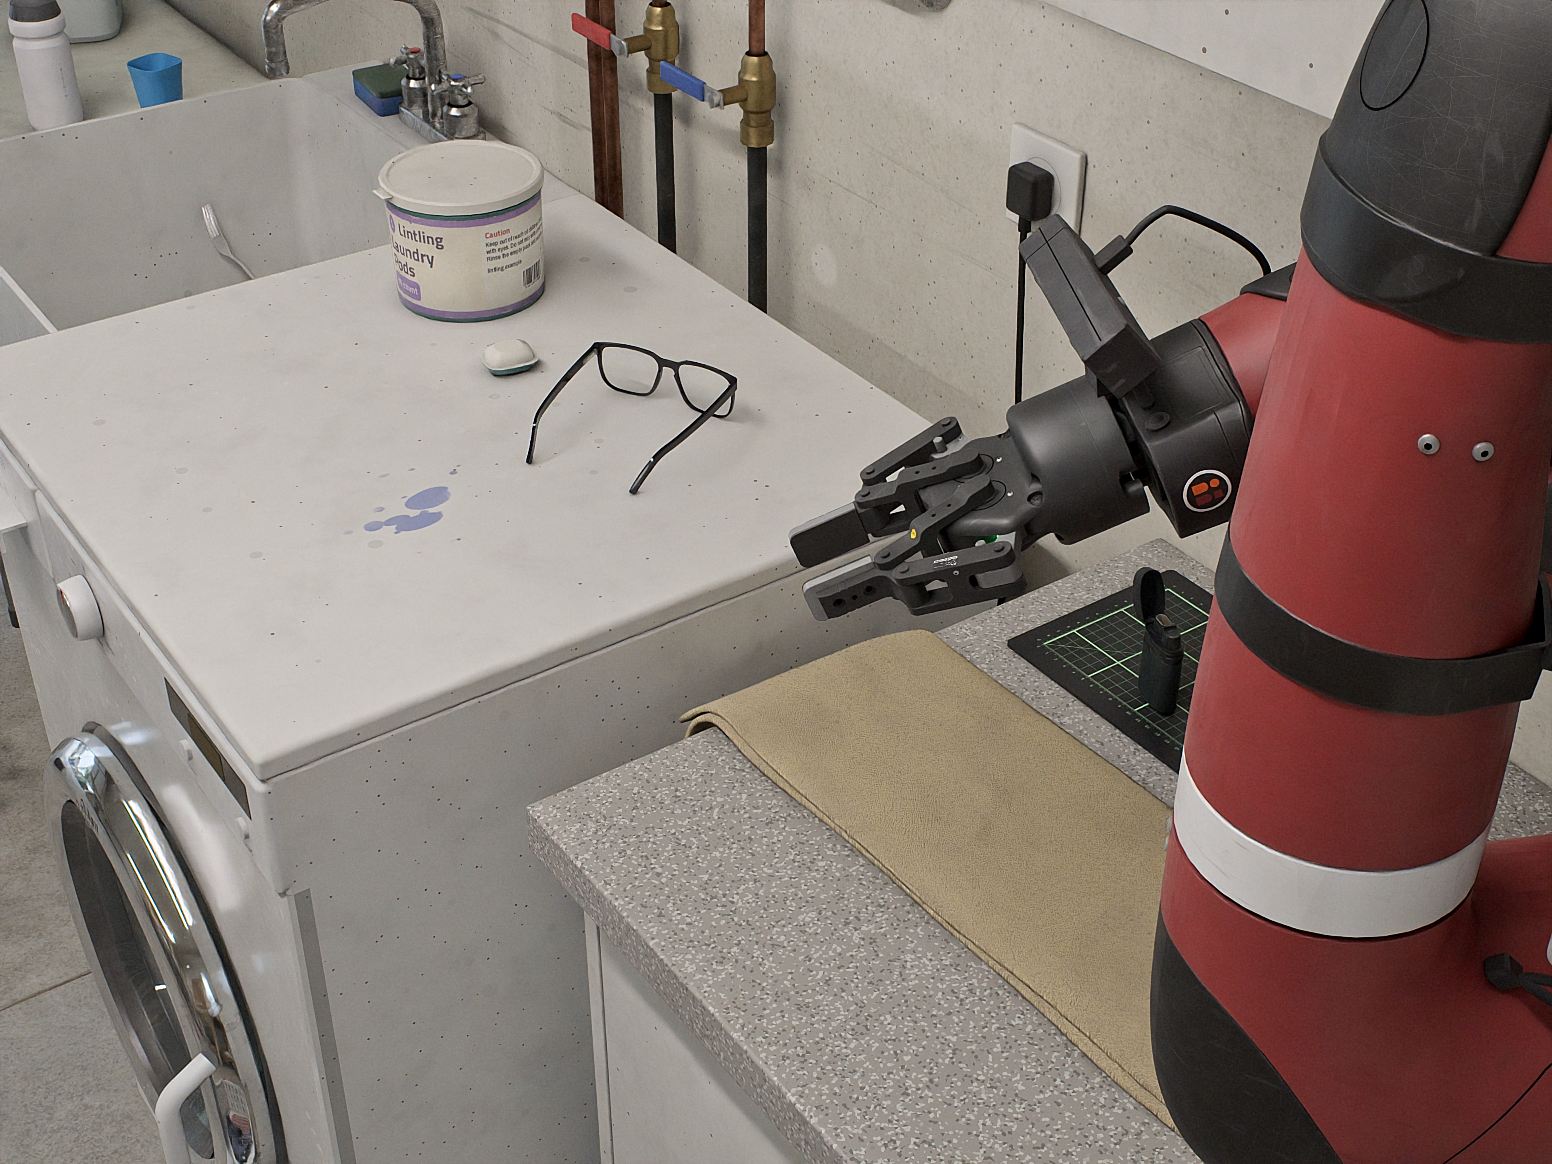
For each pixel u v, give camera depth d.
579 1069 1.693
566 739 1.504
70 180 2.528
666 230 2.145
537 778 1.505
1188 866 0.713
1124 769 1.434
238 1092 1.652
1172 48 1.049
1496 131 0.527
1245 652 0.651
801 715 1.466
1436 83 0.537
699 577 1.525
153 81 2.781
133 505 1.607
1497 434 0.569
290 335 1.848
